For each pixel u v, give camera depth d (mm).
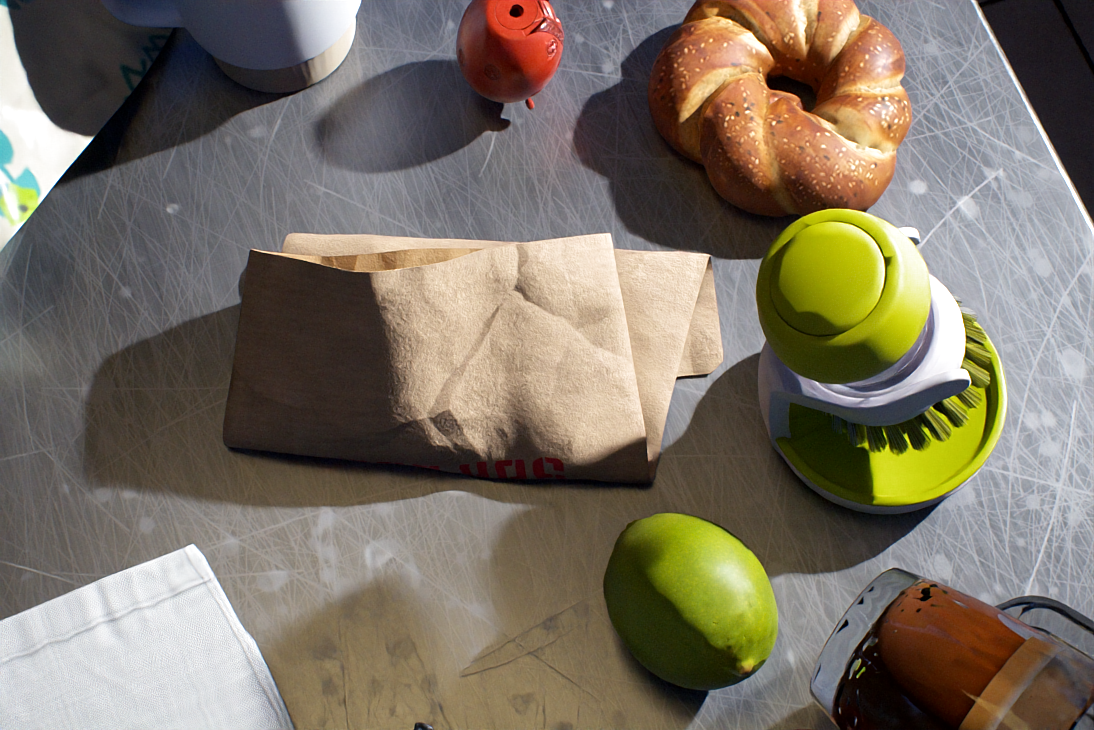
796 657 899
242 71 999
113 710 901
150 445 949
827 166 949
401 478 937
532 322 914
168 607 917
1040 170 980
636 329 945
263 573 924
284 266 917
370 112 1008
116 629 914
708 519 924
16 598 924
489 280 910
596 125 1000
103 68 997
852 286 803
